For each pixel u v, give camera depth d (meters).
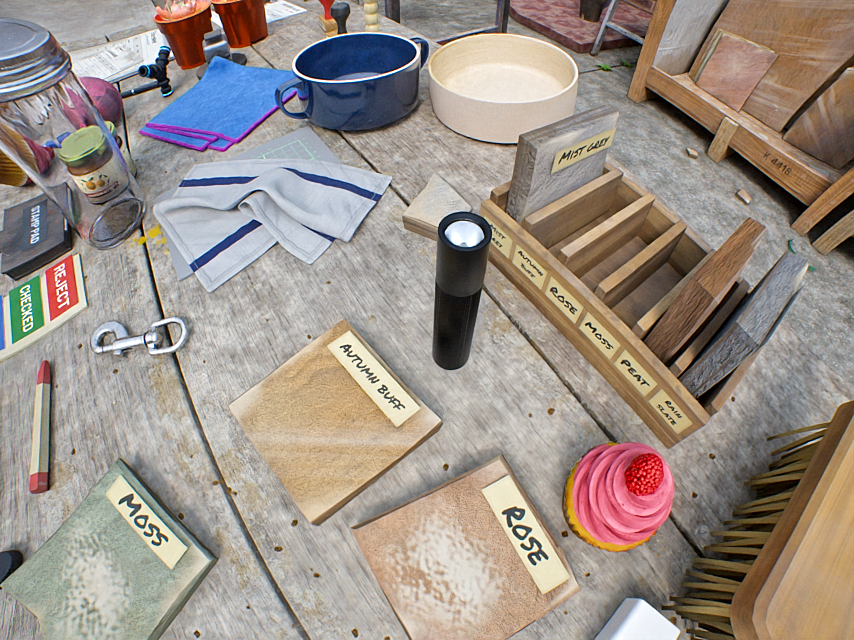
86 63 0.610
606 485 0.205
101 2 3.154
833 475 0.175
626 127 1.790
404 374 0.296
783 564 0.155
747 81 1.662
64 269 0.345
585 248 0.284
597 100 1.909
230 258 0.346
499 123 0.395
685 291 0.214
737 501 0.240
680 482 0.251
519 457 0.266
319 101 0.394
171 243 0.358
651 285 0.321
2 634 0.200
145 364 0.297
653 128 1.808
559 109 0.391
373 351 0.286
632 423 0.275
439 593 0.205
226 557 0.229
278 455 0.248
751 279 1.332
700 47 1.848
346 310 0.323
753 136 1.485
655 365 0.243
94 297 0.331
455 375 0.296
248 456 0.264
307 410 0.262
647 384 0.254
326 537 0.239
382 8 2.588
